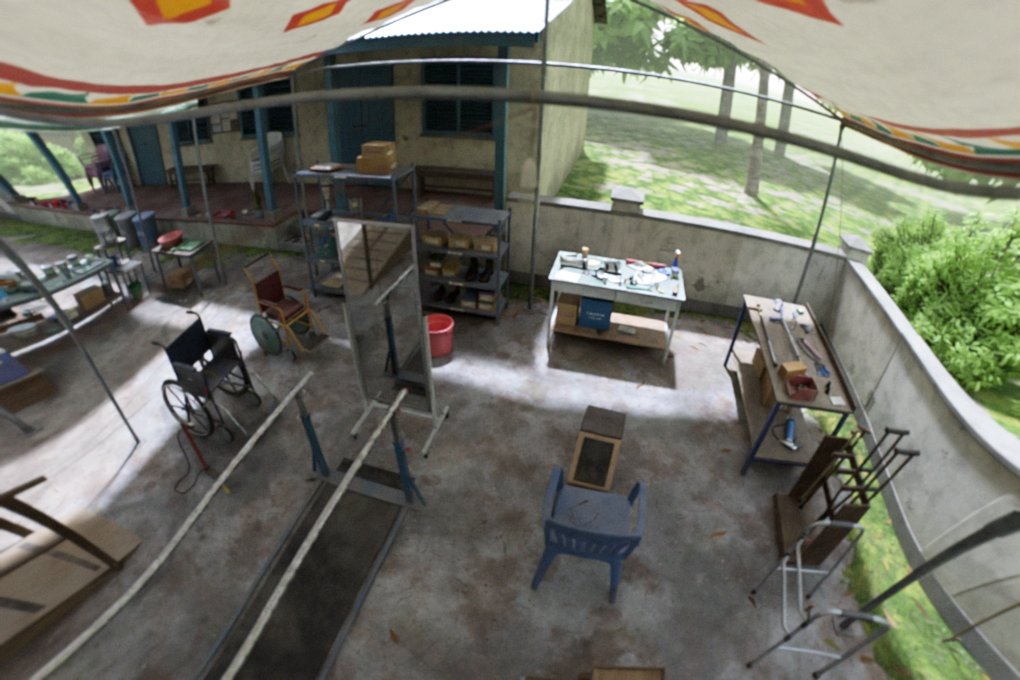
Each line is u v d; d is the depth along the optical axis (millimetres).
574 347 4601
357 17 2914
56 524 1850
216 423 3416
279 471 3103
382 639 2167
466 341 4606
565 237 5187
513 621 2338
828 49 1379
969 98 1097
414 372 3187
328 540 2677
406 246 2649
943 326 4279
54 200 7427
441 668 2058
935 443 2455
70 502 2522
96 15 1516
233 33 2043
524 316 5037
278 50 2964
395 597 2409
